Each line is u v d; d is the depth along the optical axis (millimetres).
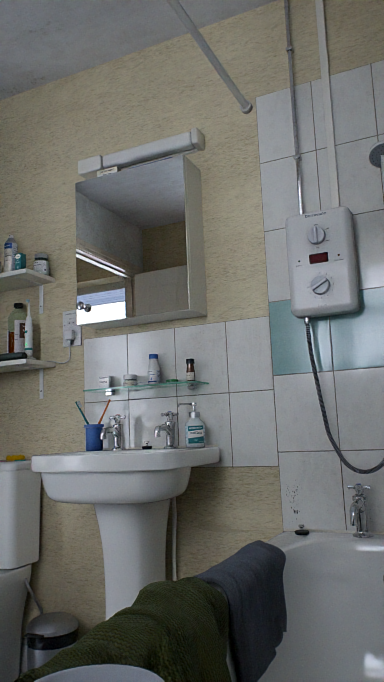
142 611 954
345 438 1798
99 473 1681
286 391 1895
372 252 1832
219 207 2091
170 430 1956
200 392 2026
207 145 2144
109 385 2144
